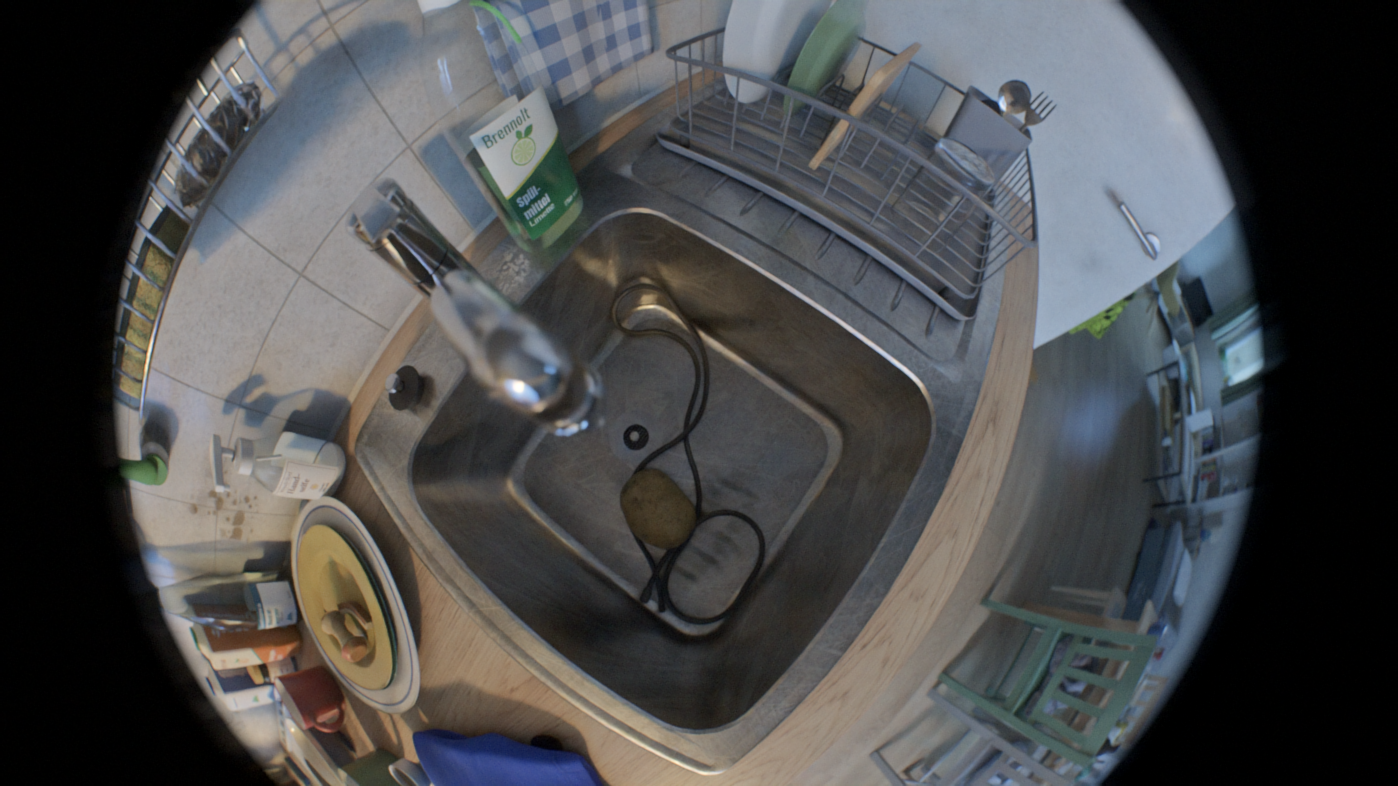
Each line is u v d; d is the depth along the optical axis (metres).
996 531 1.007
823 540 0.319
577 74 0.216
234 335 0.110
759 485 0.421
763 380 0.458
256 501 0.160
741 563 0.394
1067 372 1.190
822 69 0.233
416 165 0.213
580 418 0.116
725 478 0.425
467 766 0.136
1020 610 0.705
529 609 0.240
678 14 0.299
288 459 0.172
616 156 0.350
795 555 0.350
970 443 0.252
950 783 0.347
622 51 0.238
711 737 0.186
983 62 0.269
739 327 0.407
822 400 0.416
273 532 0.188
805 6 0.199
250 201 0.081
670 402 0.454
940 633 0.906
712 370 0.465
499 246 0.315
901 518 0.235
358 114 0.130
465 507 0.308
